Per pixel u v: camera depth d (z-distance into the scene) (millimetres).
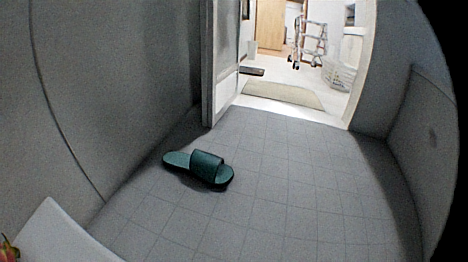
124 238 363
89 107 337
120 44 366
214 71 603
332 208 407
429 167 232
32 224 125
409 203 309
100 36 299
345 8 1542
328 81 1469
